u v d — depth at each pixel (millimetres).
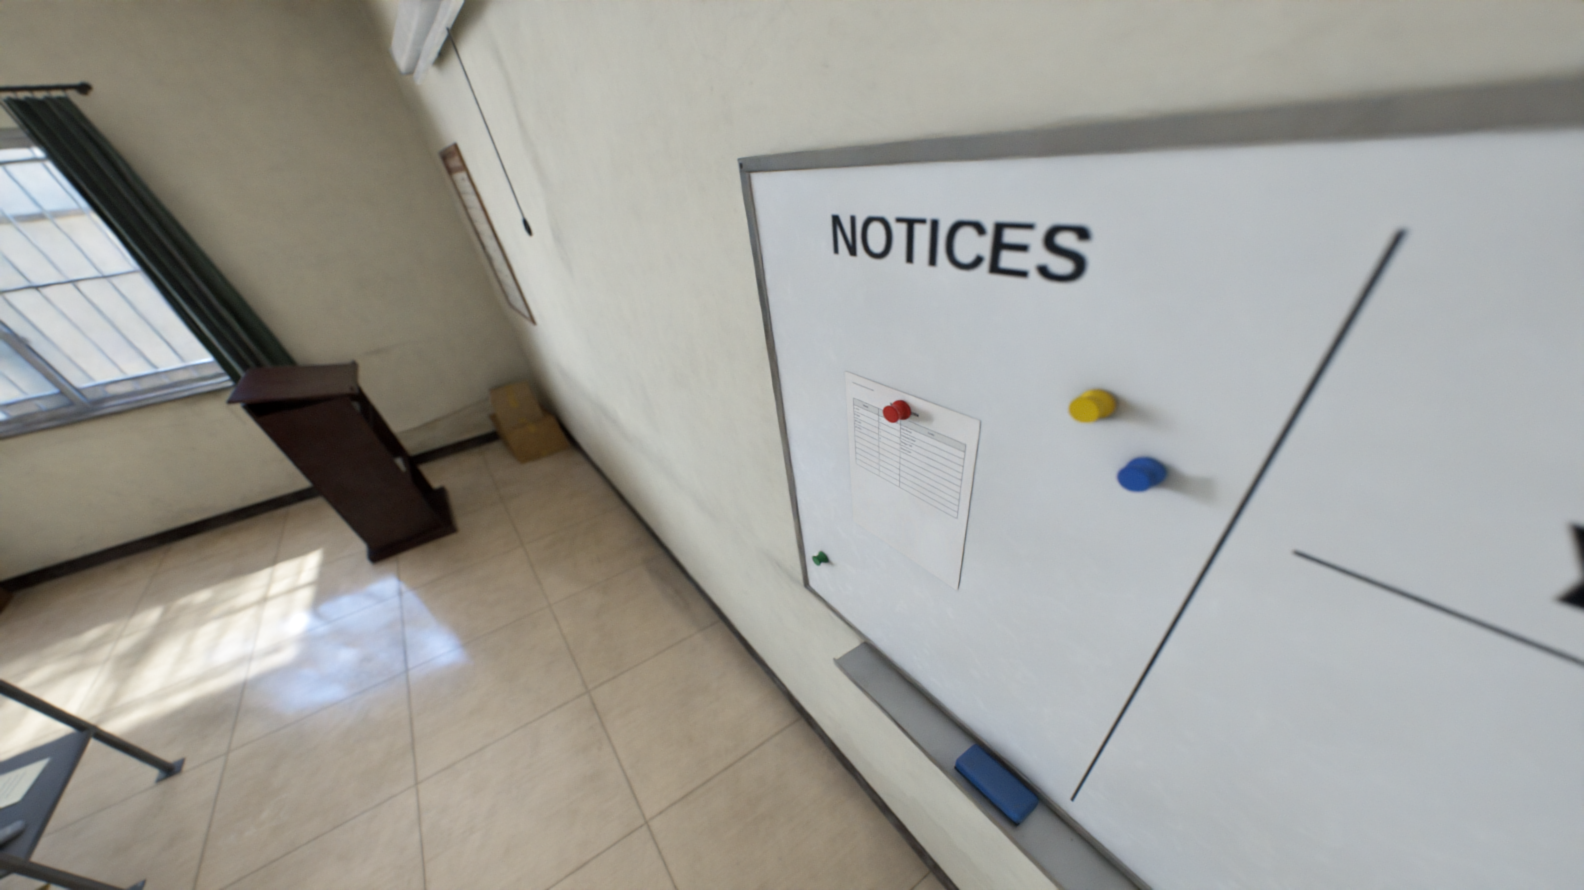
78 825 1787
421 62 1643
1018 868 984
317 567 2907
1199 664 452
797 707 1852
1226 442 356
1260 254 298
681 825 1601
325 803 1768
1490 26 220
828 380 718
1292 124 263
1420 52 237
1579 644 268
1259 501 356
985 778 767
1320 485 325
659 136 824
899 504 715
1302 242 282
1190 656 455
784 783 1677
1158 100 318
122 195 2512
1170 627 458
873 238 532
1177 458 388
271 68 2619
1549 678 282
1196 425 367
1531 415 247
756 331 857
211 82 2538
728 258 823
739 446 1160
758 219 679
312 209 2932
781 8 516
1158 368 370
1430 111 229
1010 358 465
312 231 2973
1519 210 224
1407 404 278
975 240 440
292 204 2880
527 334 3254
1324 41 257
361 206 3036
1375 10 241
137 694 2255
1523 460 255
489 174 1995
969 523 614
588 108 992
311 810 1752
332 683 2202
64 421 2788
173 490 3169
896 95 458
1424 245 249
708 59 642
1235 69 286
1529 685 290
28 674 2422
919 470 644
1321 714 388
